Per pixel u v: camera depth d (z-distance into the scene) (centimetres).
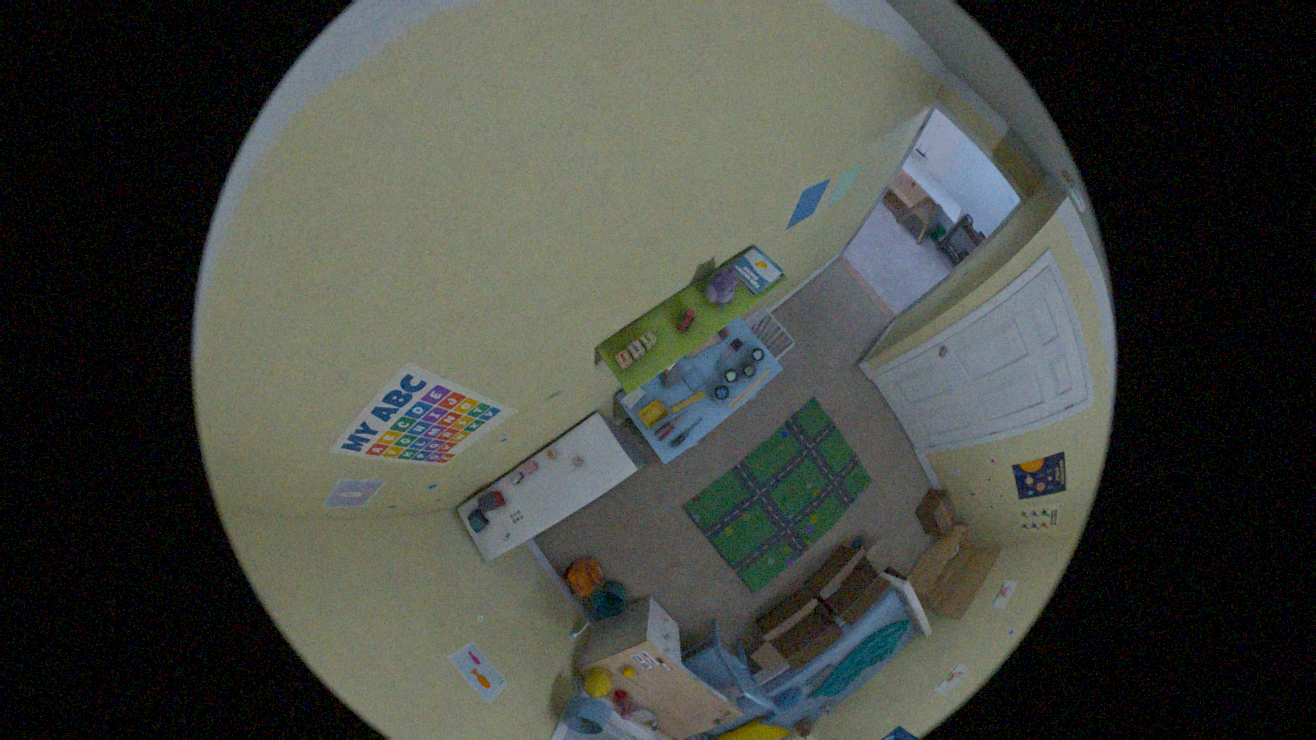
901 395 191.9
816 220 126.3
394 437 53.4
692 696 89.1
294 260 13.4
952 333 120.2
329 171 11.6
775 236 110.6
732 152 53.4
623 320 89.9
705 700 86.8
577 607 162.2
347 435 38.9
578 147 34.5
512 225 38.9
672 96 34.0
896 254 272.1
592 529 192.4
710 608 166.9
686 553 184.6
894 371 189.5
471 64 15.1
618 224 54.2
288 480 23.9
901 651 86.9
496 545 123.6
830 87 44.2
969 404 121.5
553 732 41.5
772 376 145.8
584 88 26.3
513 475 137.4
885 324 240.3
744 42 27.4
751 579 173.0
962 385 124.7
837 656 100.9
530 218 40.1
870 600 119.5
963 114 54.4
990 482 104.6
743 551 182.1
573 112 28.9
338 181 13.5
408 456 63.8
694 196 60.3
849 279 258.2
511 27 13.5
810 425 212.0
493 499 123.1
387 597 48.5
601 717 56.1
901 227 290.1
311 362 23.3
